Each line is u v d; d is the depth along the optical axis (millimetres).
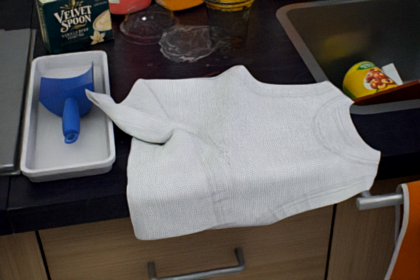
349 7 1113
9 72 906
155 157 741
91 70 878
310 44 1139
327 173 735
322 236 851
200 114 825
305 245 855
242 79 862
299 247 855
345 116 816
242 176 722
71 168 710
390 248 894
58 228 751
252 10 1093
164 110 818
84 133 797
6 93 859
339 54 1163
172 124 783
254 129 791
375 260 903
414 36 1173
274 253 852
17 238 748
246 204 740
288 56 955
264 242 835
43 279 796
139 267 817
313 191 740
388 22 1146
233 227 754
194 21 1062
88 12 966
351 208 830
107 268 807
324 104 838
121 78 911
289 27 1031
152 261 815
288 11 1087
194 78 884
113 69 934
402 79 1223
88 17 969
